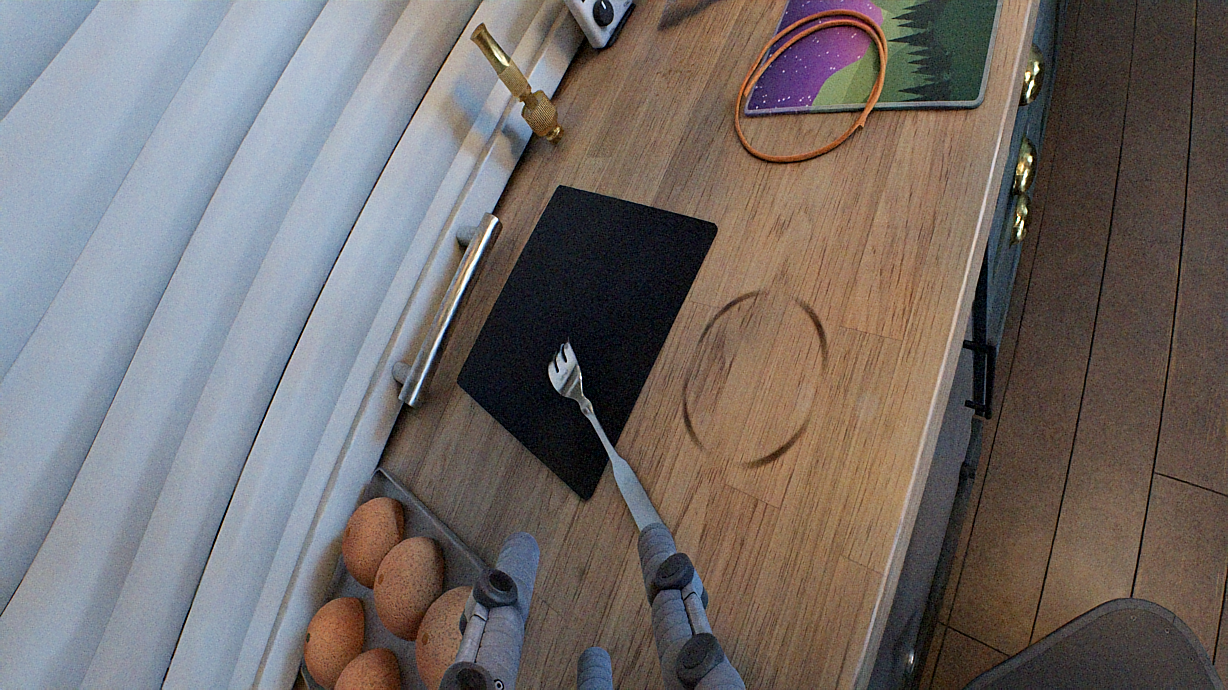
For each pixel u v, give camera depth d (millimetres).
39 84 261
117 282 305
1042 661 730
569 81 580
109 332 306
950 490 842
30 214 264
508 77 473
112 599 327
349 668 365
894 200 321
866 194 333
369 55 424
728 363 337
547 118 513
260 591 423
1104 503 972
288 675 438
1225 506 869
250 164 362
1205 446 915
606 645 309
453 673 121
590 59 575
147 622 347
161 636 357
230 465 391
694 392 342
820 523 275
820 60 392
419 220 495
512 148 545
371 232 454
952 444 744
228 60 336
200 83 325
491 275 510
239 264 370
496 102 535
